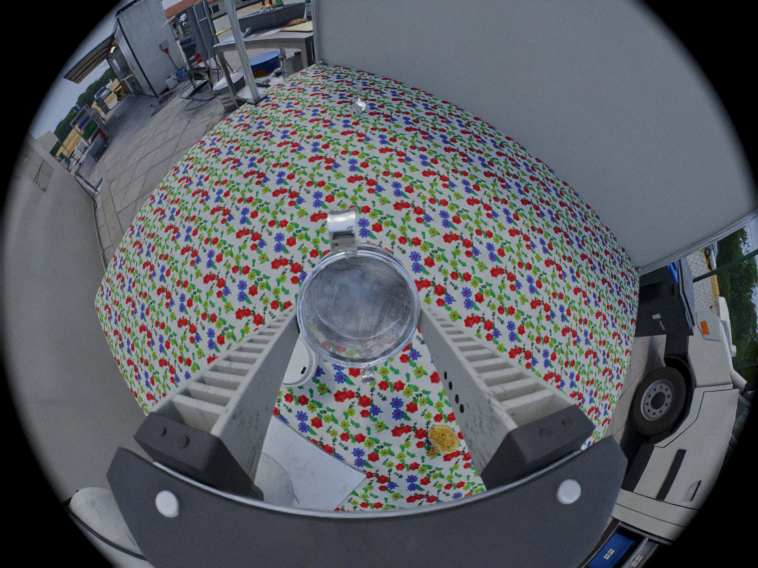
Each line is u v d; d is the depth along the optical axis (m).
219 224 0.436
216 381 0.064
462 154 0.534
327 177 0.481
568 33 0.156
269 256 0.427
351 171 0.489
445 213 0.480
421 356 0.405
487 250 0.467
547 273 0.469
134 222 0.418
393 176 0.493
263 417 0.070
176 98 1.713
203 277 0.405
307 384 0.377
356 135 0.522
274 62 1.368
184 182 0.460
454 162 0.522
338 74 0.616
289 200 0.460
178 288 0.392
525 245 0.481
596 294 0.473
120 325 0.344
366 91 0.586
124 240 0.401
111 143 1.505
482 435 0.060
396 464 0.350
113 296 0.358
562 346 0.429
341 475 0.326
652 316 0.682
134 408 0.565
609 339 0.445
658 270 0.531
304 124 0.526
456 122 0.572
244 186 0.464
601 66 0.170
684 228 0.241
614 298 0.479
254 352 0.089
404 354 0.404
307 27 0.663
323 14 0.396
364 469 0.344
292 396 0.369
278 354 0.096
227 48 0.739
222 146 0.496
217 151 0.491
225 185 0.462
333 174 0.484
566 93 0.321
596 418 0.385
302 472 0.320
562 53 0.223
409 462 0.353
